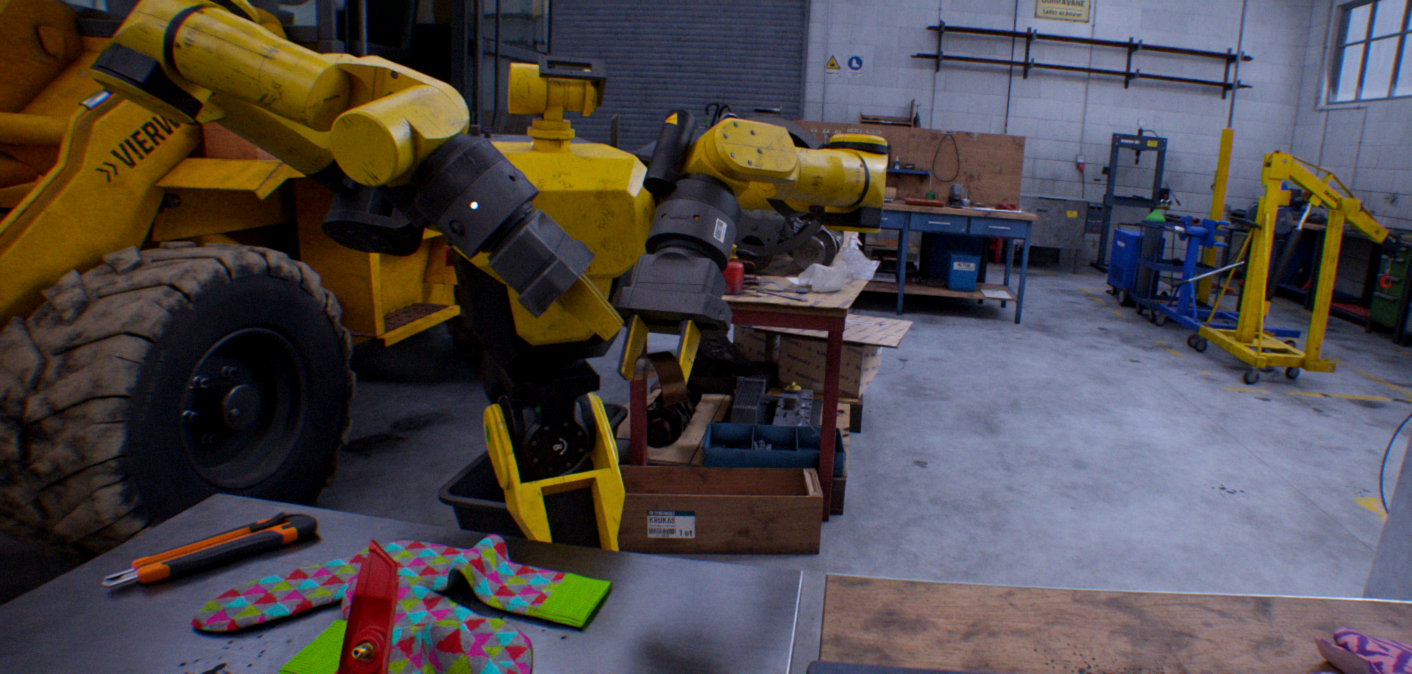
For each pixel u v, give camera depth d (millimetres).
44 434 1525
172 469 1716
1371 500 2910
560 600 628
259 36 578
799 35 8982
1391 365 5218
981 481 2999
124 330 1585
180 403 1750
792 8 8925
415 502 2497
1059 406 3960
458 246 620
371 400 3396
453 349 4295
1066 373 4582
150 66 569
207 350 1820
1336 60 8093
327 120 611
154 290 1674
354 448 2869
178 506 1731
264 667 518
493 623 589
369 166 563
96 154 1793
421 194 591
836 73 9095
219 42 562
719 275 740
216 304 1815
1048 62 8883
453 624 508
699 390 3160
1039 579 2293
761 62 9091
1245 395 4304
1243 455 3364
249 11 634
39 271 1687
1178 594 701
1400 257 5933
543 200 907
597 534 1078
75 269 1764
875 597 686
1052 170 9182
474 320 978
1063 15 8734
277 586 602
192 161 2016
